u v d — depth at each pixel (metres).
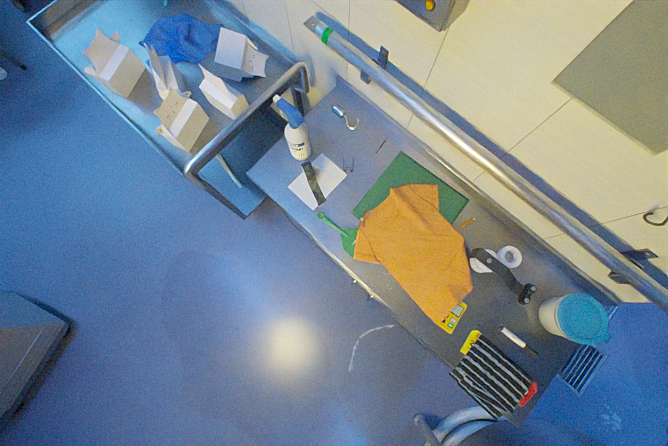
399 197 0.999
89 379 1.690
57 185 1.947
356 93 1.053
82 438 1.625
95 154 1.995
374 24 0.777
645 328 1.740
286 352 1.718
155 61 1.056
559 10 0.476
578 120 0.585
